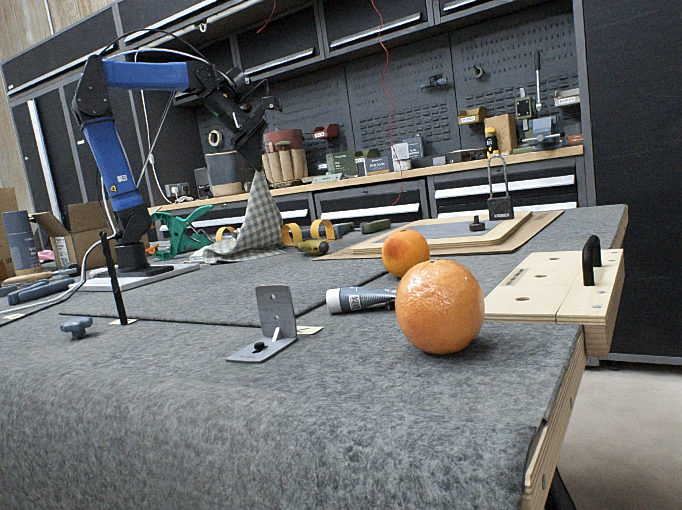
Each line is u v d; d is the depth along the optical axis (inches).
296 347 19.64
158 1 119.57
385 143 117.66
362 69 117.17
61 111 149.70
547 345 16.19
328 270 34.18
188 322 25.98
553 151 79.55
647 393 74.29
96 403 17.83
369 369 16.35
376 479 11.52
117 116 136.24
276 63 119.12
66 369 20.87
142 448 15.99
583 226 38.28
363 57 116.42
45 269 66.66
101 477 17.22
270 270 37.78
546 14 94.76
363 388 14.96
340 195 103.07
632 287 77.89
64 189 157.20
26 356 24.18
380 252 38.45
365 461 11.85
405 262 27.93
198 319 25.68
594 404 73.37
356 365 16.86
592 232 35.19
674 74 69.83
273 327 20.88
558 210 50.01
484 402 13.03
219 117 47.79
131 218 42.62
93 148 41.85
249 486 13.42
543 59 96.55
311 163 130.12
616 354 81.02
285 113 131.36
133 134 134.18
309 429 13.14
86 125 40.70
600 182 77.36
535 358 15.32
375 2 104.24
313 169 130.17
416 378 15.13
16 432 20.04
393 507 11.14
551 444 12.24
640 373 80.83
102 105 40.89
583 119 76.84
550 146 79.81
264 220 49.01
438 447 11.32
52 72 146.88
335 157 108.08
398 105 114.19
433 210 92.85
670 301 75.54
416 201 94.38
